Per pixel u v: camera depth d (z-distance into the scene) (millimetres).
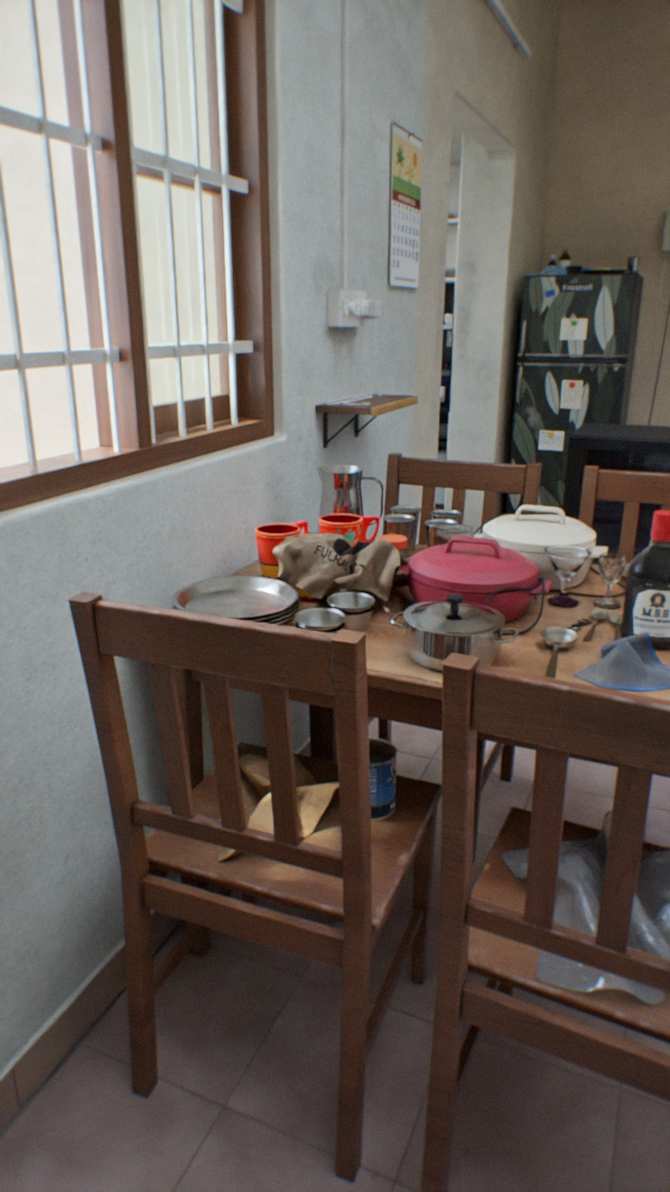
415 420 2875
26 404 1228
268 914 1184
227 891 1586
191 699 1473
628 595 1315
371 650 1319
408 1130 1311
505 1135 1302
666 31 4114
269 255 1814
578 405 4076
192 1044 1467
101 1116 1335
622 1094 1371
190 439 1620
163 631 1028
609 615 1472
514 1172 1246
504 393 4236
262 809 1307
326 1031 1493
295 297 1892
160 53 1408
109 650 1073
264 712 1028
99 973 1509
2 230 1147
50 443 3719
